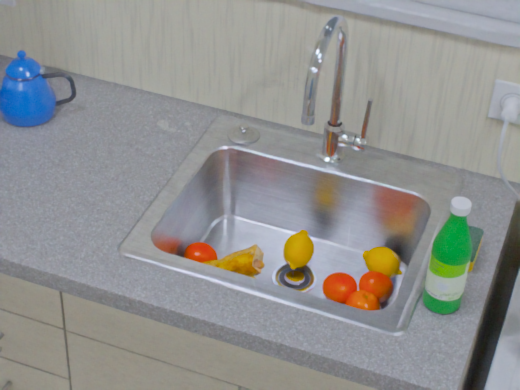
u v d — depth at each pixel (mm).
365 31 2053
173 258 1907
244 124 2198
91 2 2255
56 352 2068
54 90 2325
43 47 2377
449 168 2153
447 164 2163
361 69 2106
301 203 2195
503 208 2058
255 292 1844
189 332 1888
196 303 1823
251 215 2260
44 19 2329
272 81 2202
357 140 2106
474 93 2045
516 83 1999
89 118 2246
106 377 2056
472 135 2101
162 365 1971
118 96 2316
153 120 2249
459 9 1981
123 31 2268
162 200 2035
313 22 2084
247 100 2255
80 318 1979
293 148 2184
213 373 1930
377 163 2153
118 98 2310
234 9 2134
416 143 2161
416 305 1837
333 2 2025
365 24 2044
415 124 2135
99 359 2031
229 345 1869
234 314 1805
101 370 2049
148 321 1912
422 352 1752
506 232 2002
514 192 2029
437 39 2006
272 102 2234
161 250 2022
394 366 1725
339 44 1992
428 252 1943
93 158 2136
